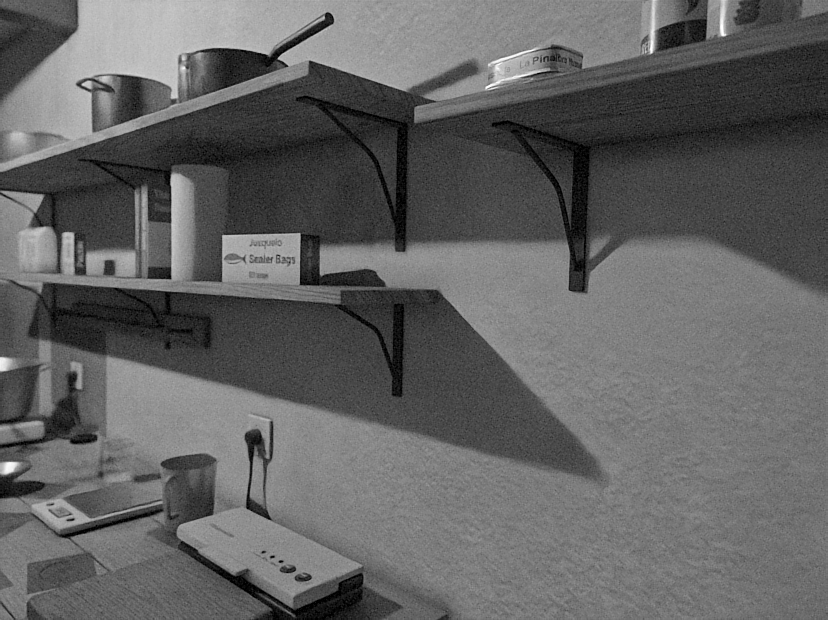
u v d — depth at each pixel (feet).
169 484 4.165
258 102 3.181
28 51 7.864
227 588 3.358
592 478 2.845
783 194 2.304
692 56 1.745
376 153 3.736
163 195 4.667
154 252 4.642
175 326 5.355
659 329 2.621
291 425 4.383
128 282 4.492
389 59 3.642
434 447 3.486
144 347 5.917
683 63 1.762
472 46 3.236
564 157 2.897
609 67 1.908
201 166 4.150
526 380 3.068
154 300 5.752
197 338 5.107
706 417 2.505
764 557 2.380
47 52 7.418
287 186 4.340
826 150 2.212
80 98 6.791
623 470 2.745
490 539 3.242
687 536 2.569
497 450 3.197
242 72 3.574
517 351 3.099
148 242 4.606
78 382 6.984
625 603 2.757
